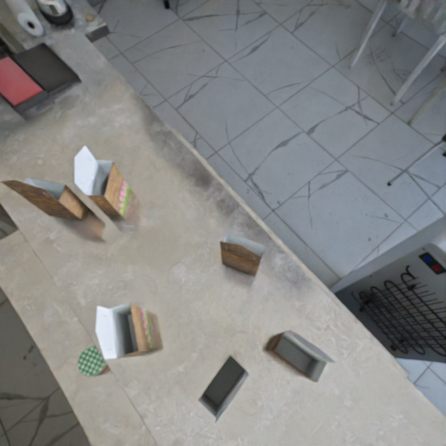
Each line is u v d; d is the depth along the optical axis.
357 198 1.980
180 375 0.457
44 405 1.578
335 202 1.971
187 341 0.473
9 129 0.612
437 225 0.863
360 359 0.464
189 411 0.440
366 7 2.571
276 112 2.226
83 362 0.746
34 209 0.552
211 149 2.117
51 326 0.897
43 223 0.543
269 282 0.505
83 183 0.462
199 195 0.562
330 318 0.485
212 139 2.146
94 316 0.487
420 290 0.786
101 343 0.359
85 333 0.889
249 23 2.540
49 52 0.677
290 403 0.444
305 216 1.937
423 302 0.777
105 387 0.841
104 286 0.503
